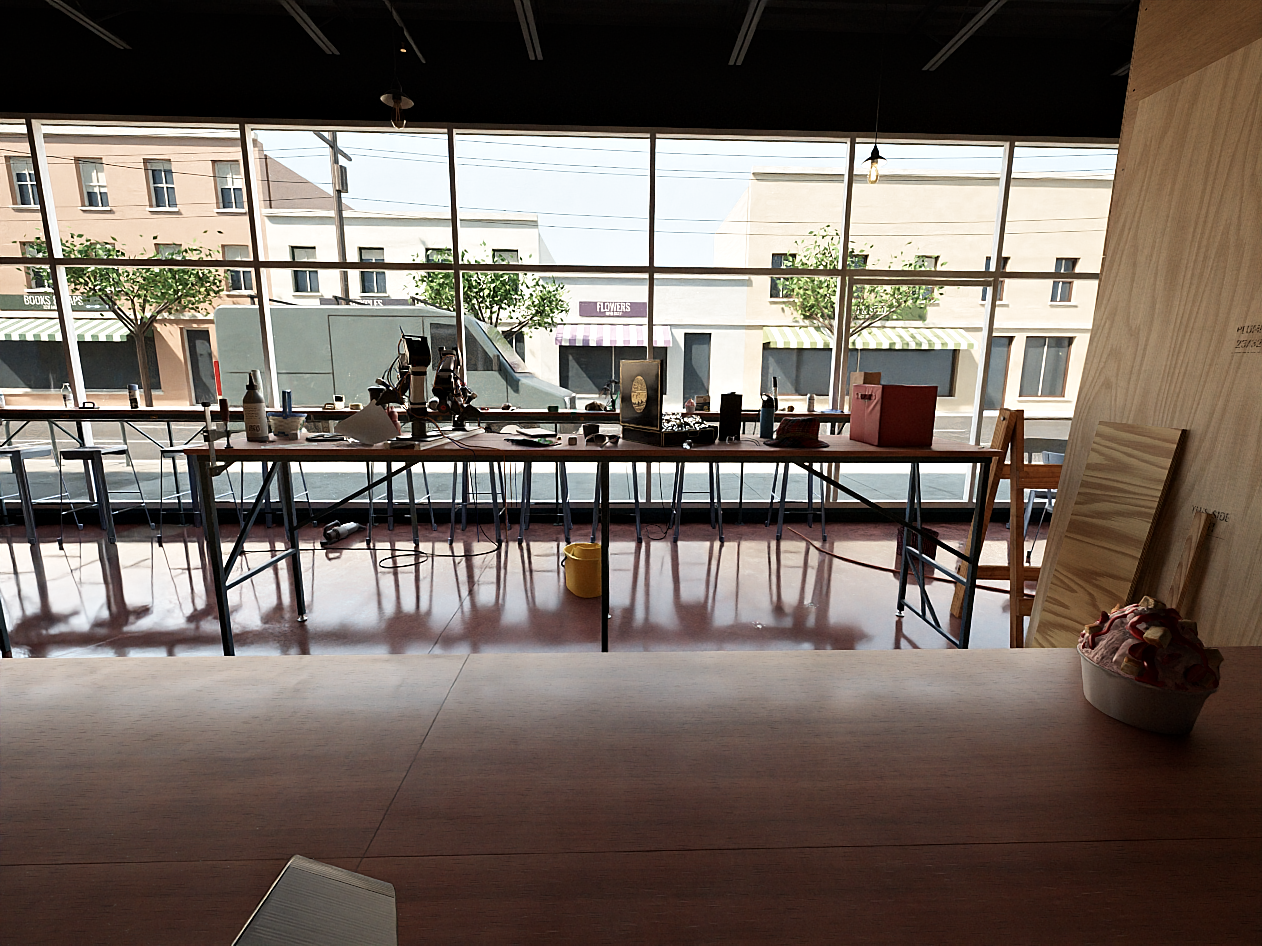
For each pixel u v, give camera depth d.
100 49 4.259
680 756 0.434
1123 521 1.931
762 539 4.573
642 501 5.054
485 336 8.471
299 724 0.470
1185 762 0.432
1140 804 0.389
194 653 2.663
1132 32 4.432
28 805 0.381
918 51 4.455
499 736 0.456
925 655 0.594
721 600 3.334
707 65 4.421
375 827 0.364
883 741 0.454
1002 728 0.472
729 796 0.394
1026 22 4.275
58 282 4.551
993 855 0.347
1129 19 4.275
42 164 4.422
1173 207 1.875
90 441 4.831
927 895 0.320
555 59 4.377
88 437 4.813
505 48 4.351
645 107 4.459
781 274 4.733
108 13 4.219
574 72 4.397
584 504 5.029
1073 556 2.110
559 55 4.373
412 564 3.906
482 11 4.249
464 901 0.314
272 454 2.281
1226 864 0.342
